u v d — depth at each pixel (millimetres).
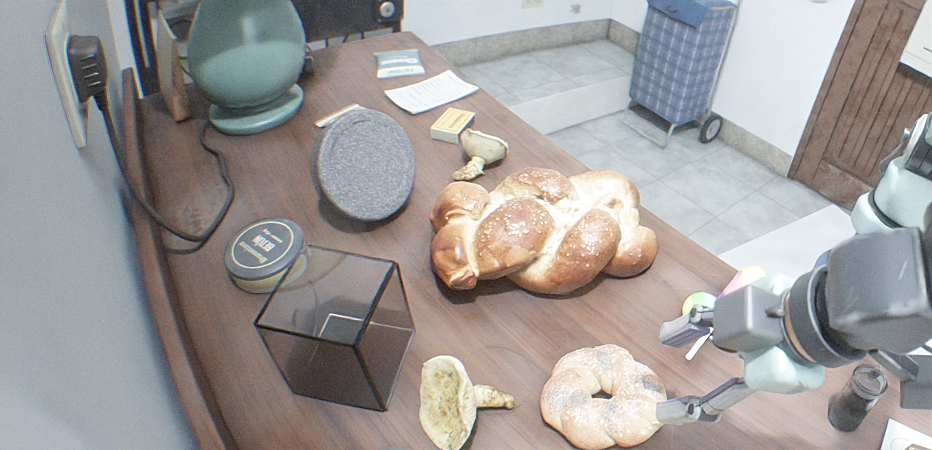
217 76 258
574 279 377
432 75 554
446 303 328
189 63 238
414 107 482
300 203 308
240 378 182
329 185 285
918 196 644
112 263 108
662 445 327
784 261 801
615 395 327
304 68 384
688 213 1820
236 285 220
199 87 252
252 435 165
